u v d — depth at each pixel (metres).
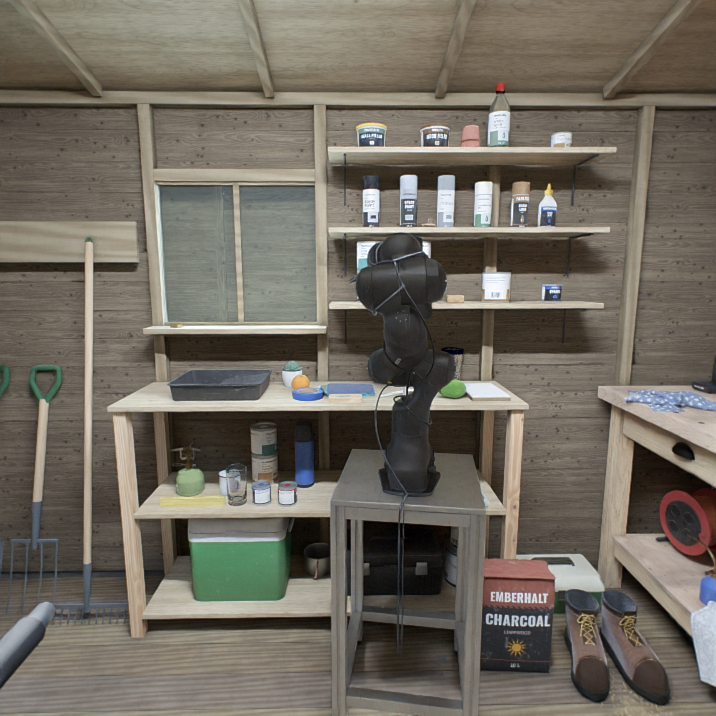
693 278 2.085
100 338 2.085
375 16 1.533
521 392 2.153
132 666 1.703
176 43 1.650
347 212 2.017
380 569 1.899
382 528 2.247
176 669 1.689
